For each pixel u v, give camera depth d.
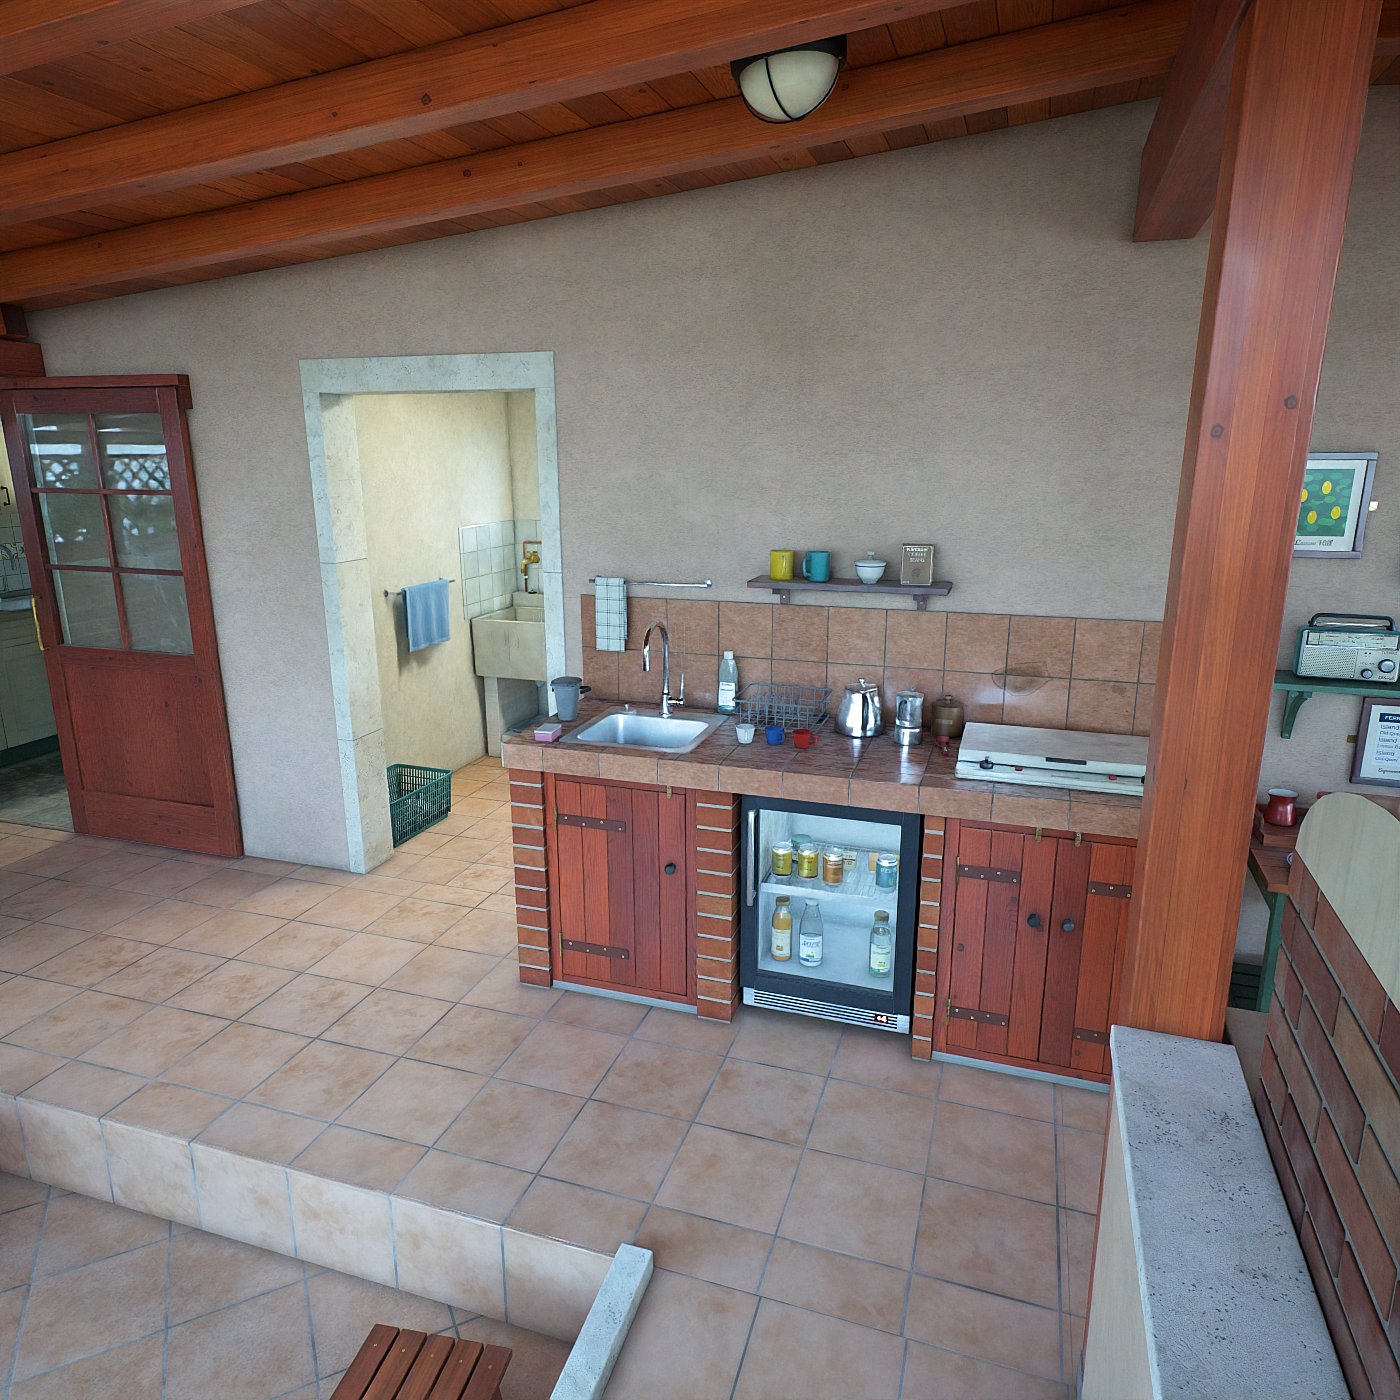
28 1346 2.436
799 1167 2.592
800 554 3.400
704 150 2.508
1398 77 2.551
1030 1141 2.688
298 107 2.167
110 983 3.504
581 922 3.346
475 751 5.952
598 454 3.553
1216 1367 1.047
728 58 1.937
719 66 2.273
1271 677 1.453
